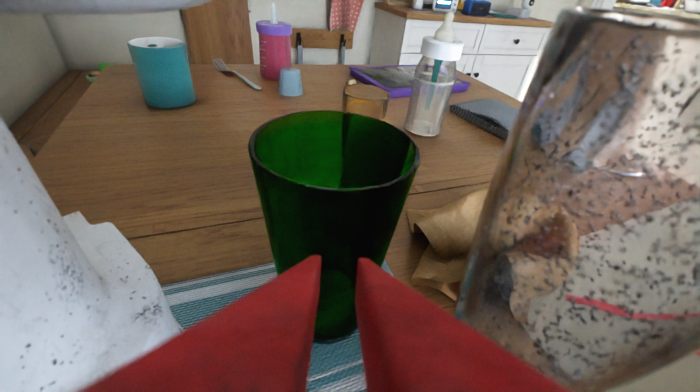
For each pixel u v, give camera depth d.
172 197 0.352
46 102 1.203
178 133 0.471
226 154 0.436
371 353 0.071
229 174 0.399
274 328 0.058
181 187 0.368
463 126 0.601
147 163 0.400
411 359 0.051
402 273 0.297
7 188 0.101
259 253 0.299
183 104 0.543
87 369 0.134
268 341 0.053
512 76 2.023
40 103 1.191
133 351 0.143
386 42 1.774
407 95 0.708
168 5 0.099
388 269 0.295
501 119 0.583
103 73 0.640
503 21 1.742
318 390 0.208
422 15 1.562
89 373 0.134
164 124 0.489
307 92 0.668
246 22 1.587
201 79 0.668
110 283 0.166
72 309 0.130
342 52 1.862
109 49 1.516
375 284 0.089
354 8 1.780
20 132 1.014
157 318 0.158
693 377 0.240
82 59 1.502
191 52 1.560
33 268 0.111
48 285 0.118
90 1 0.085
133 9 0.095
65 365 0.130
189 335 0.053
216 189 0.372
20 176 0.107
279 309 0.066
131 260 0.183
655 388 0.231
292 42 1.768
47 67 1.326
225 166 0.412
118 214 0.323
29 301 0.111
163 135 0.462
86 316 0.137
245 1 1.546
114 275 0.173
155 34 1.545
